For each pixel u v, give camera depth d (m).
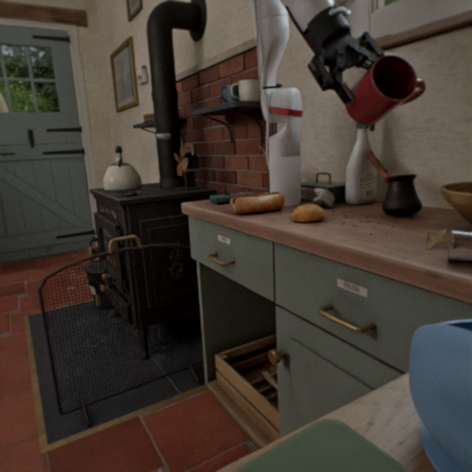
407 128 1.040
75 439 1.320
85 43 3.581
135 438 1.313
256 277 0.974
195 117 2.092
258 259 0.953
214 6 1.790
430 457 0.219
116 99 3.402
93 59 3.637
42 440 1.321
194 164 1.799
